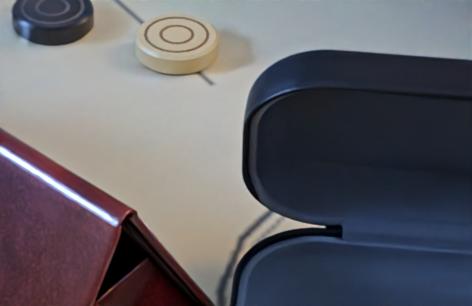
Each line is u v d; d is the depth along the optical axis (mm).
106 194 342
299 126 393
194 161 455
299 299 402
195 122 472
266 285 403
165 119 473
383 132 392
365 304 402
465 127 387
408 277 408
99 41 508
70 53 502
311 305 401
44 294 348
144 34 499
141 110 476
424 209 407
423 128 389
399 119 387
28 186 351
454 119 385
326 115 388
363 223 406
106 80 489
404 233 405
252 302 396
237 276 391
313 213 406
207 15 524
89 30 511
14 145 355
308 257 409
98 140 462
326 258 409
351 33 518
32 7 510
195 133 467
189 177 449
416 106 382
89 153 457
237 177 450
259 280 402
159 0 532
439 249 406
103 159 455
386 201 408
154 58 490
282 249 405
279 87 363
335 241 407
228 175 450
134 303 369
